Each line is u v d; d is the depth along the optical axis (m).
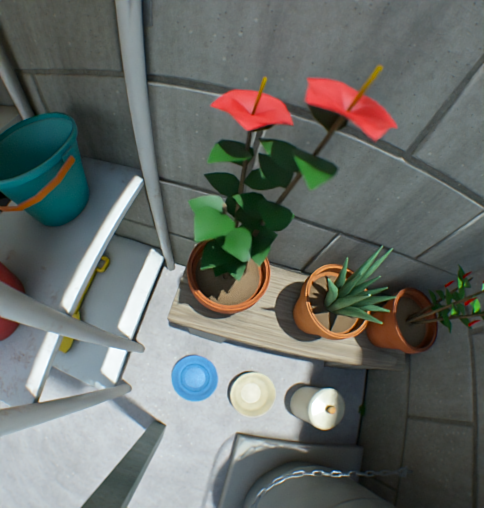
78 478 0.397
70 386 0.521
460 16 0.112
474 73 0.146
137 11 0.163
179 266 0.769
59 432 0.448
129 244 0.680
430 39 0.139
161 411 0.546
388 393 0.545
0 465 0.348
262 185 0.254
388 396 0.539
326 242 0.471
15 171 0.272
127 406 0.533
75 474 0.400
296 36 0.181
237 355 0.661
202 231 0.195
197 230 0.193
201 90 0.259
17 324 0.235
